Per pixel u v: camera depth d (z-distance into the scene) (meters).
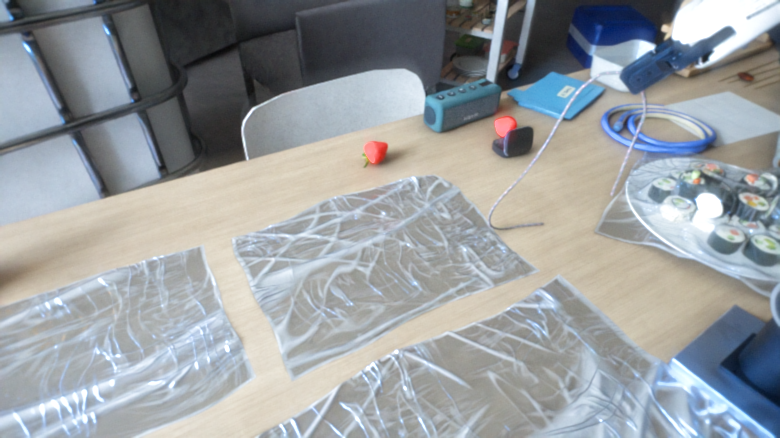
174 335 0.593
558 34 3.517
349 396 0.535
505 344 0.589
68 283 0.656
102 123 1.042
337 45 1.768
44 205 1.071
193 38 2.916
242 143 2.341
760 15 0.443
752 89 1.135
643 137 0.945
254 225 0.751
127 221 0.754
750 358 0.533
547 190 0.828
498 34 2.253
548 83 1.122
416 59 2.034
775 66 1.237
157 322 0.608
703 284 0.668
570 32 3.248
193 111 2.578
